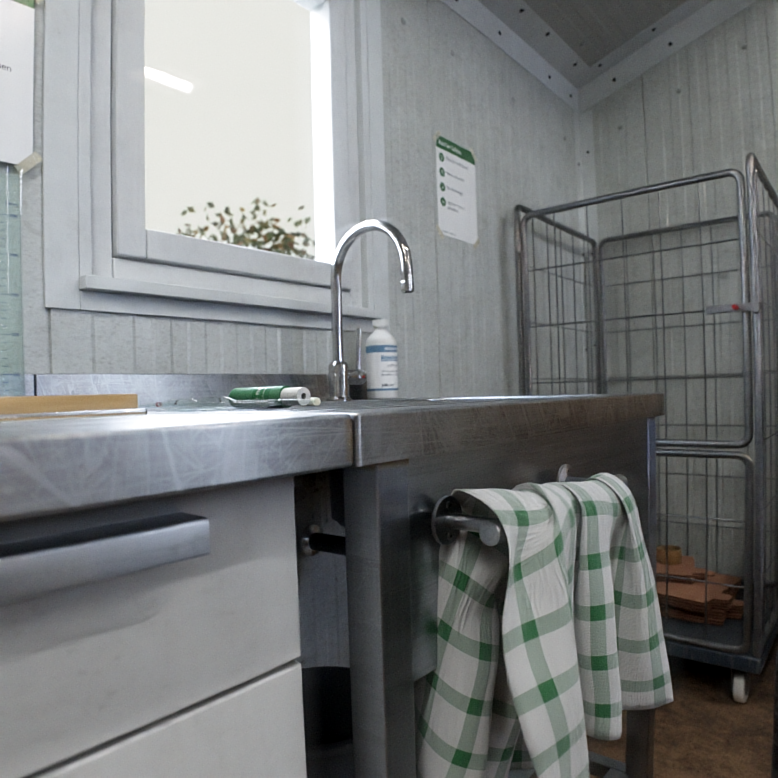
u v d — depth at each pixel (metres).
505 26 2.053
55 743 0.334
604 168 2.484
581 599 0.574
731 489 2.216
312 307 1.312
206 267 1.150
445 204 1.755
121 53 1.010
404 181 1.610
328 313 1.359
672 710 1.616
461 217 1.819
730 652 1.578
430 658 0.536
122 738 0.371
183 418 0.451
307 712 0.890
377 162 1.515
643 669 0.625
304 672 0.892
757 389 1.519
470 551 0.538
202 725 0.409
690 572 1.952
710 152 2.213
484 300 1.916
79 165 0.952
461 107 1.833
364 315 1.440
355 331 1.456
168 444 0.336
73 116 0.940
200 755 0.407
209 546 0.379
